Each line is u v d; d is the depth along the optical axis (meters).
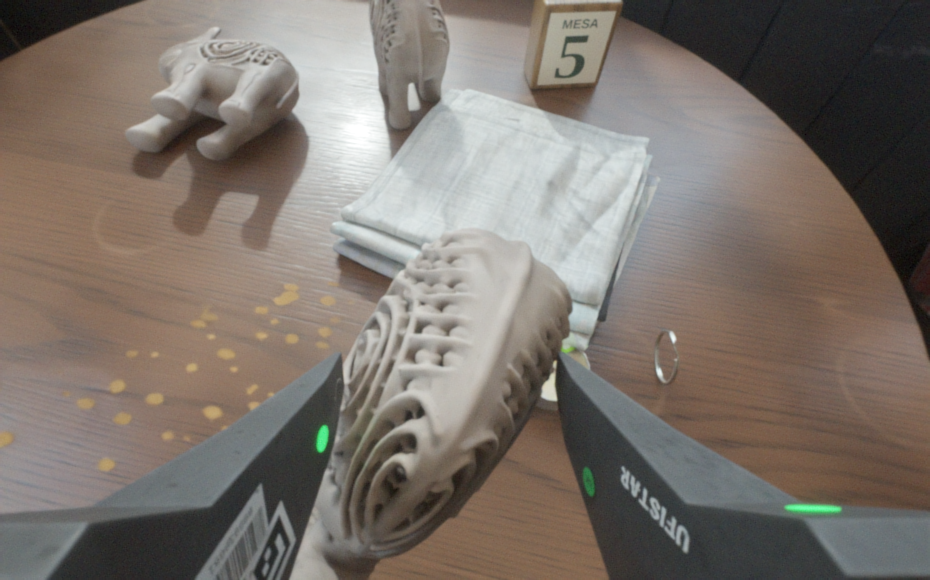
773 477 0.252
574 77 0.414
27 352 0.275
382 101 0.406
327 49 0.444
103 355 0.275
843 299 0.314
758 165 0.380
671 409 0.270
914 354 0.294
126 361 0.274
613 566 0.094
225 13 0.470
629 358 0.286
